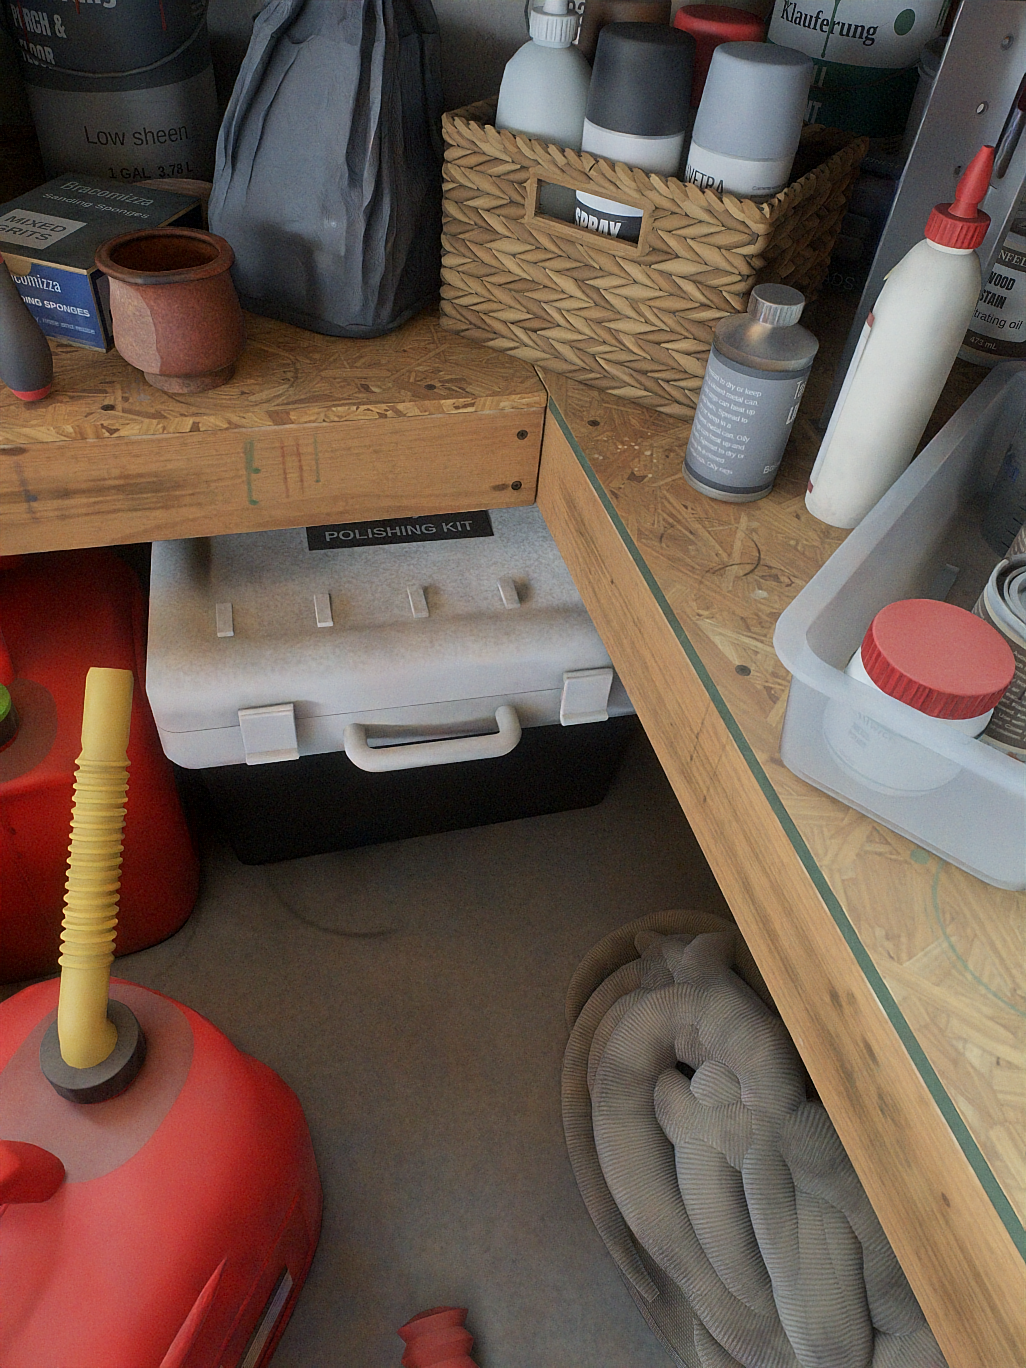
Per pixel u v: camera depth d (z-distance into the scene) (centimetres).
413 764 73.1
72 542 67.6
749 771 47.0
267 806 89.0
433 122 67.4
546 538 83.1
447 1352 65.4
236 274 72.2
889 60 91.8
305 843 95.8
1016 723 44.9
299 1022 86.1
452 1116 81.4
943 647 41.2
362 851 99.3
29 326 59.5
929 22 90.8
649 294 63.0
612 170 59.5
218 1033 58.6
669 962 74.8
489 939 93.3
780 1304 60.3
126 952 88.2
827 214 66.3
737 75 55.5
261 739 71.6
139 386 65.4
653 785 108.4
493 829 102.5
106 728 52.1
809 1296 59.0
